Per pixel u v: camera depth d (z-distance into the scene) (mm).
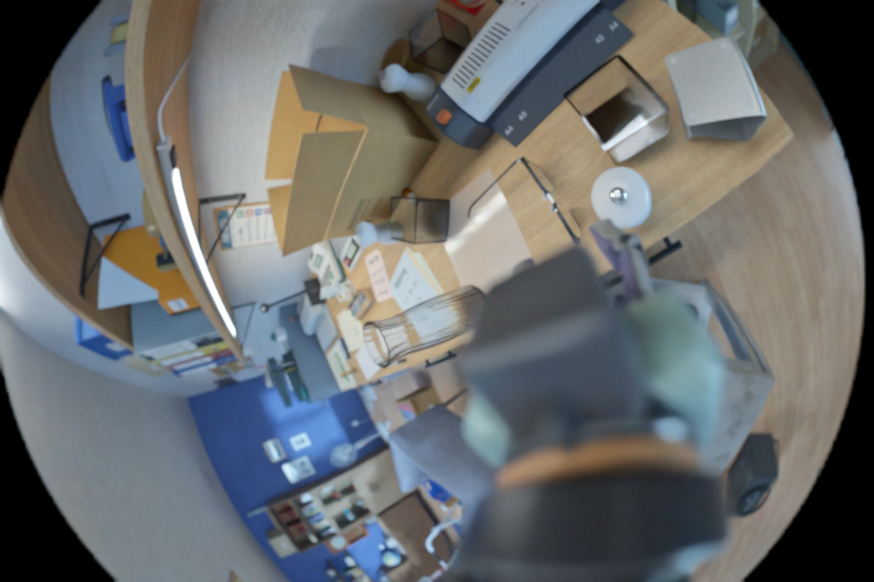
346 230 553
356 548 2379
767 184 333
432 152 446
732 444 169
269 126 464
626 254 76
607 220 108
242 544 1390
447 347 537
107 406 663
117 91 88
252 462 2404
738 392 179
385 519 2583
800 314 261
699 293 575
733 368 195
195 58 216
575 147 263
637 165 214
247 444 2494
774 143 69
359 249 715
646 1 103
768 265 395
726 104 81
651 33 128
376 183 458
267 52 300
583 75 215
